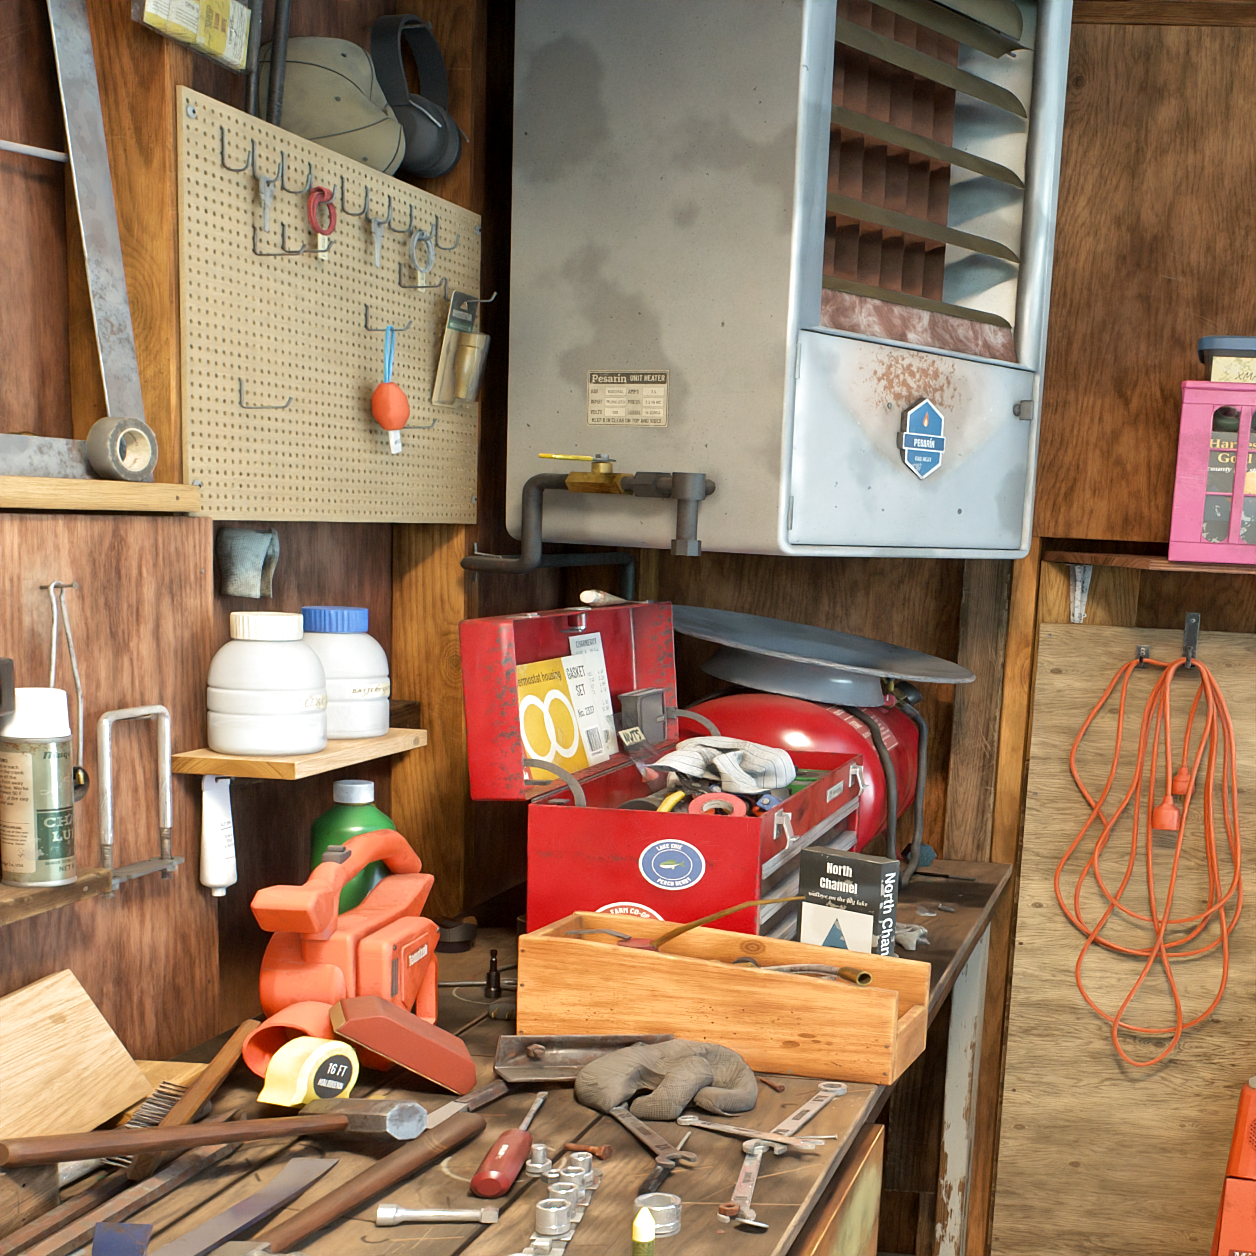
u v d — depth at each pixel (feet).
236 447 5.274
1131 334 8.315
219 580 5.858
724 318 6.270
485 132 7.560
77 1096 4.429
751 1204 4.291
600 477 6.454
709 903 5.795
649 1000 5.328
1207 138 8.118
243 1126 4.233
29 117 4.734
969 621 8.677
